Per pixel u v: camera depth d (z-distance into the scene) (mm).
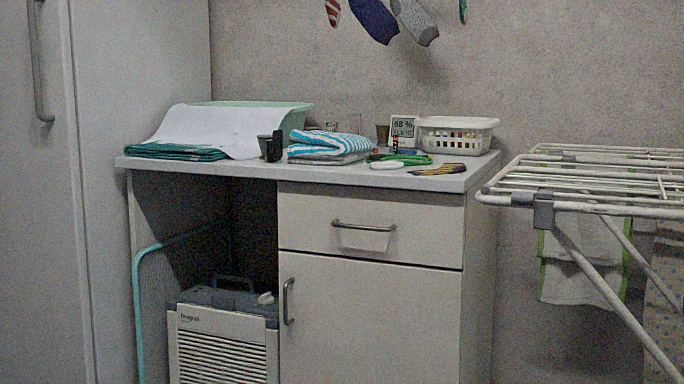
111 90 1610
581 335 1752
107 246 1637
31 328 1648
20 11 1483
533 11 1656
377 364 1455
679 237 1524
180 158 1533
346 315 1463
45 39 1471
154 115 1771
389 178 1348
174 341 1734
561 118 1676
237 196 2074
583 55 1631
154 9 1739
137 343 1693
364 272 1428
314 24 1878
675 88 1569
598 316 1727
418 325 1402
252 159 1556
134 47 1677
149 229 1721
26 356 1672
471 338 1508
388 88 1830
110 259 1651
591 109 1646
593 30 1613
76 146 1516
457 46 1740
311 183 1439
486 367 1770
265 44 1946
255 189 2045
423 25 1635
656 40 1566
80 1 1496
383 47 1815
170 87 1827
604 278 1546
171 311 1722
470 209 1377
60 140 1506
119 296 1692
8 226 1615
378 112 1853
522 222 1758
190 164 1522
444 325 1381
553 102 1676
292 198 1461
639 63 1588
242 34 1968
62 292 1587
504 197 994
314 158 1478
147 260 1723
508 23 1683
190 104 1821
